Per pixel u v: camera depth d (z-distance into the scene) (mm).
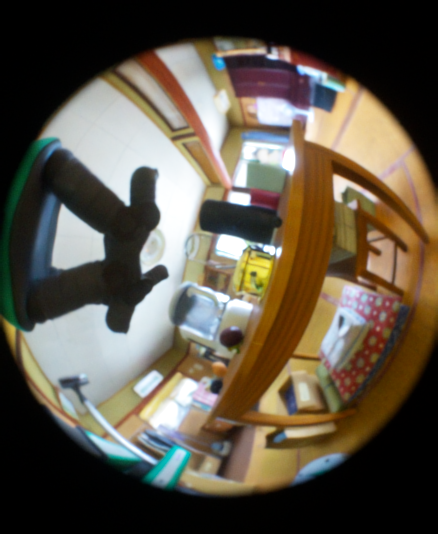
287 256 160
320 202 169
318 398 361
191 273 3232
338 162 144
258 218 283
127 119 561
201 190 2882
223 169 2187
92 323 1040
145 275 100
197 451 532
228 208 302
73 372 511
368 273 233
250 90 957
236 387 184
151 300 2275
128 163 1001
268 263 213
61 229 537
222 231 333
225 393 191
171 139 1334
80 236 789
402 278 171
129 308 55
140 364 2062
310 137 1449
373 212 378
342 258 304
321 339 748
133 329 1860
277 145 2379
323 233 171
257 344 173
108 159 727
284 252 161
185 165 2001
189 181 2327
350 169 137
